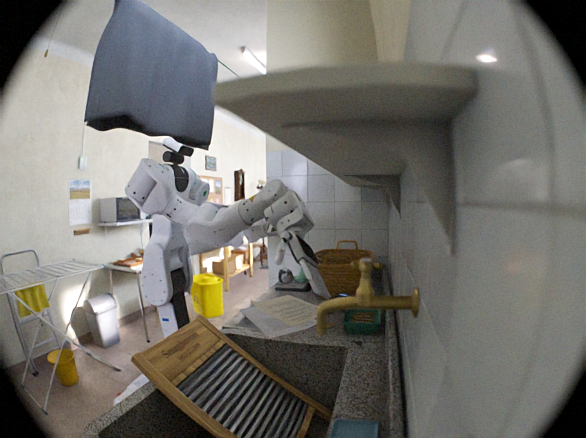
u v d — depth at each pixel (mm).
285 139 353
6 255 1386
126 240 2904
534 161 97
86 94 2122
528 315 100
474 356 165
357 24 1448
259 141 6723
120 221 2690
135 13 383
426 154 257
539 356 82
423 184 261
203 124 669
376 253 1565
